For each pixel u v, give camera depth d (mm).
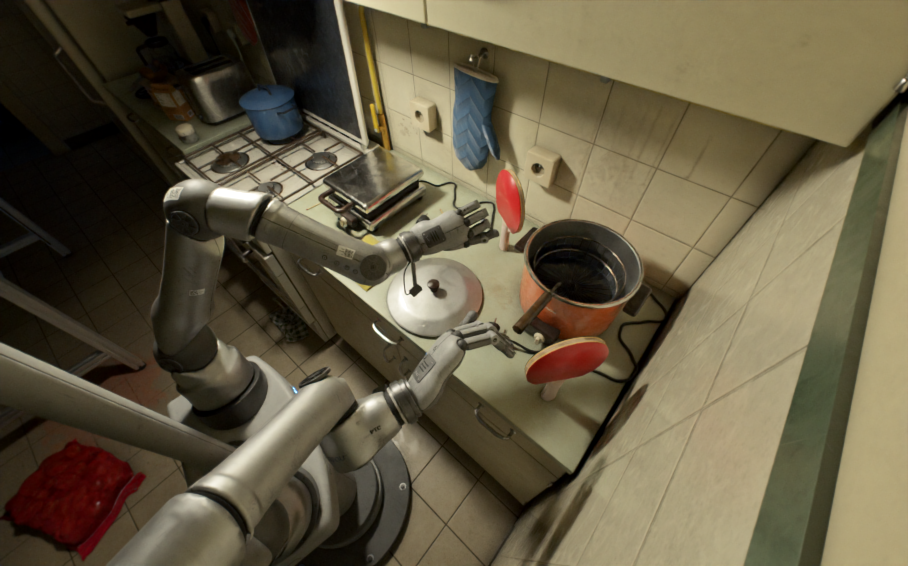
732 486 198
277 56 1397
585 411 770
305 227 568
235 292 2079
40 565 1323
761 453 192
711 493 214
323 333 1742
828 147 476
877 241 211
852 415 150
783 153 613
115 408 494
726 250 733
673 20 373
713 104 394
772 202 597
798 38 323
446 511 1399
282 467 350
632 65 423
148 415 548
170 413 852
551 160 895
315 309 1607
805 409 170
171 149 1698
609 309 759
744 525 170
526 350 851
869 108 321
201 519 276
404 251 680
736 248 641
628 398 718
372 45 1118
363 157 1173
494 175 1114
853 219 250
